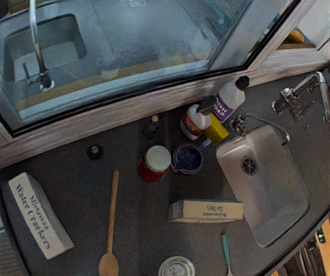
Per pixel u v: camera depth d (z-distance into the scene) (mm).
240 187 889
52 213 483
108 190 588
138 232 566
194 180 657
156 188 622
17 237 471
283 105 792
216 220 522
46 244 391
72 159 593
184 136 701
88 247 519
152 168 532
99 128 600
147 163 535
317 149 841
